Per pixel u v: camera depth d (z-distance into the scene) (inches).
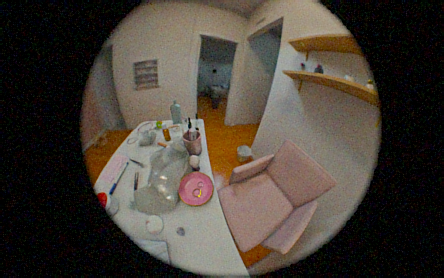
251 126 92.62
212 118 94.95
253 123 100.40
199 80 193.77
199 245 2.54
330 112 12.92
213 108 126.79
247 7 24.42
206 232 3.87
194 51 41.78
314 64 14.11
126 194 3.31
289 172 17.15
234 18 33.81
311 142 18.77
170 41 31.07
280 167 19.89
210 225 4.60
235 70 60.08
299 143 22.97
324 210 8.24
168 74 43.47
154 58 32.57
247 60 58.40
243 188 18.30
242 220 10.99
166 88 47.89
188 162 8.89
